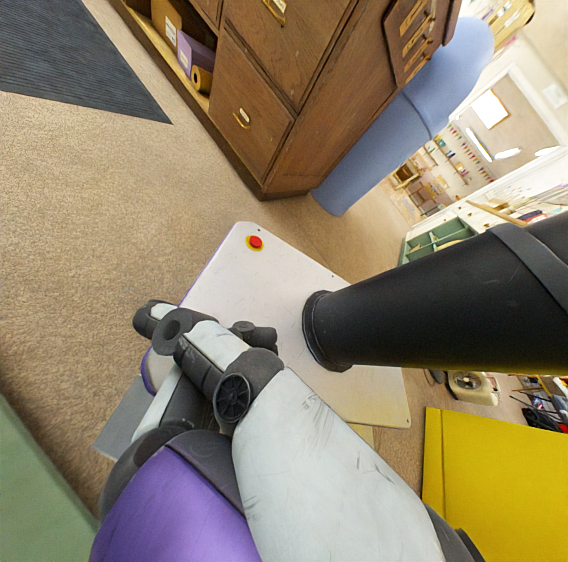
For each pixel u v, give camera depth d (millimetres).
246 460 51
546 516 475
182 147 720
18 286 310
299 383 72
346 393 333
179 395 80
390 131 873
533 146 3435
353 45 410
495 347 147
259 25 477
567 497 483
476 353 159
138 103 674
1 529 171
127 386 339
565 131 2125
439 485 645
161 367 192
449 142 6393
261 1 447
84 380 310
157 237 500
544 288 122
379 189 3436
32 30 537
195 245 561
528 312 128
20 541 174
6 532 172
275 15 421
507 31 1132
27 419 259
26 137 412
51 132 451
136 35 860
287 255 412
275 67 503
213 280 274
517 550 454
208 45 831
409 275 214
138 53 821
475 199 2916
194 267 527
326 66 436
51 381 288
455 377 1259
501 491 557
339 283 495
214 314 252
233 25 521
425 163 7048
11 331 285
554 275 118
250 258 340
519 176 2521
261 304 308
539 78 2071
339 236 1269
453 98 734
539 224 150
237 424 59
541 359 132
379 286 245
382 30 428
